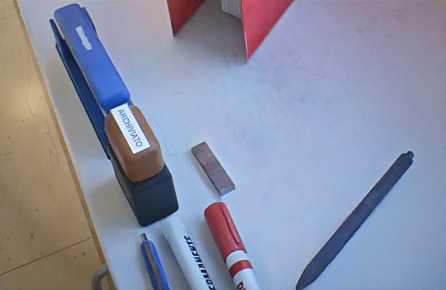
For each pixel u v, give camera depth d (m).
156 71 0.706
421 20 0.736
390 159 0.622
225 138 0.646
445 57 0.699
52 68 0.716
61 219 1.517
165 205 0.584
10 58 1.848
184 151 0.639
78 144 0.650
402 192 0.599
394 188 0.602
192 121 0.662
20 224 1.514
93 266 1.440
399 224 0.579
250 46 0.701
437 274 0.549
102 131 0.651
